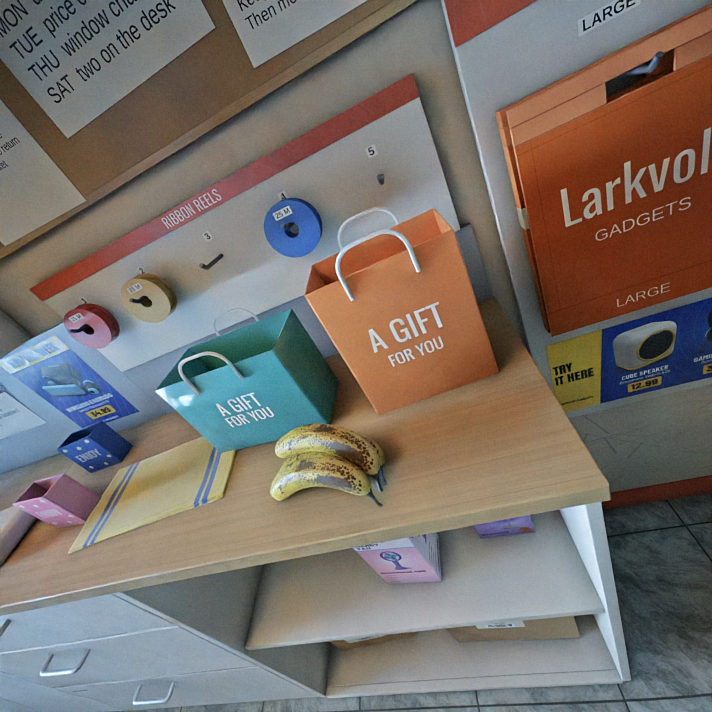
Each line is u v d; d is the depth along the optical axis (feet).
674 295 1.928
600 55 1.519
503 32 1.487
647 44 1.342
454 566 2.373
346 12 1.489
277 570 2.914
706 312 2.204
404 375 1.716
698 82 1.402
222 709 3.738
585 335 2.335
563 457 1.280
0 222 2.072
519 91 1.599
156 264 2.157
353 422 1.909
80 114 1.741
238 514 1.753
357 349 1.624
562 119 1.484
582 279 1.894
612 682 2.552
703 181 1.602
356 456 1.480
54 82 1.671
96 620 2.224
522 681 2.727
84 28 1.554
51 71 1.647
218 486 1.964
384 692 3.024
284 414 1.922
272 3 1.482
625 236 1.754
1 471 3.559
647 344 2.357
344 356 1.644
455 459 1.466
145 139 1.795
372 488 1.532
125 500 2.257
